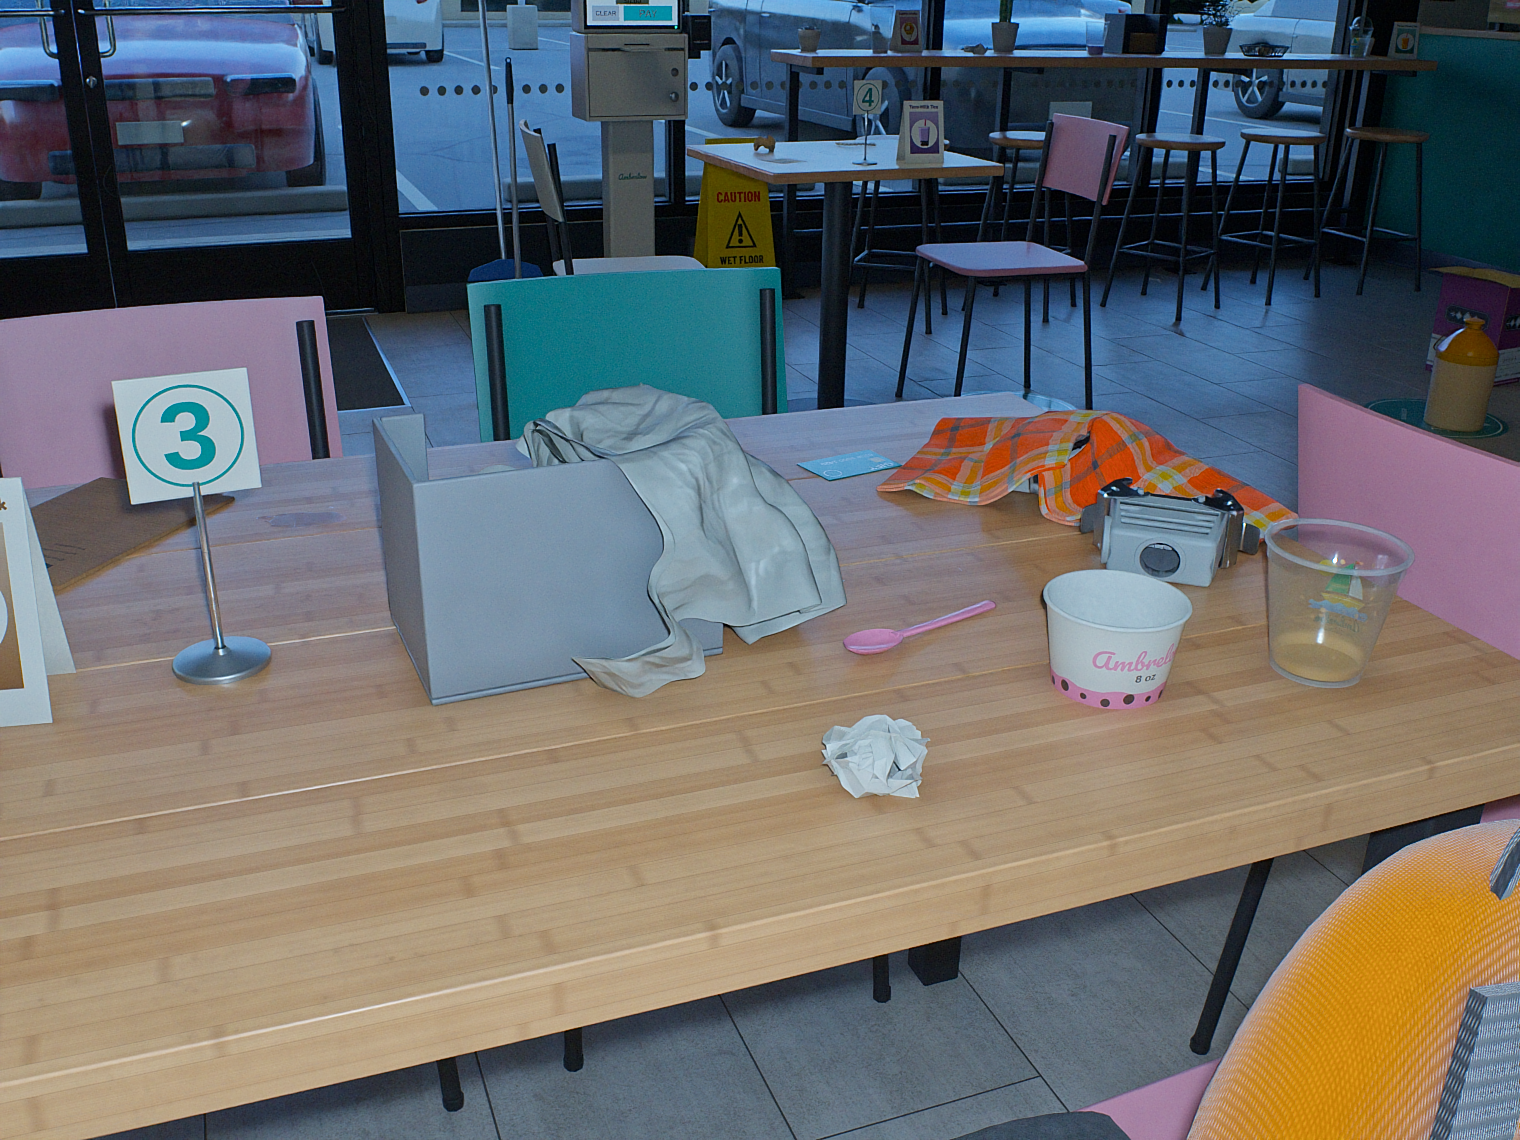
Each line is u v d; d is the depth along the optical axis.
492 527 0.852
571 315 1.739
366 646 0.957
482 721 0.865
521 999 0.652
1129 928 1.863
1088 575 0.942
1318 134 5.431
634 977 0.671
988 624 1.006
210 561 0.900
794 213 5.359
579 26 4.707
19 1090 0.576
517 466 1.309
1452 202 6.070
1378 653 0.971
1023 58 5.132
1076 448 1.229
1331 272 6.197
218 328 1.580
